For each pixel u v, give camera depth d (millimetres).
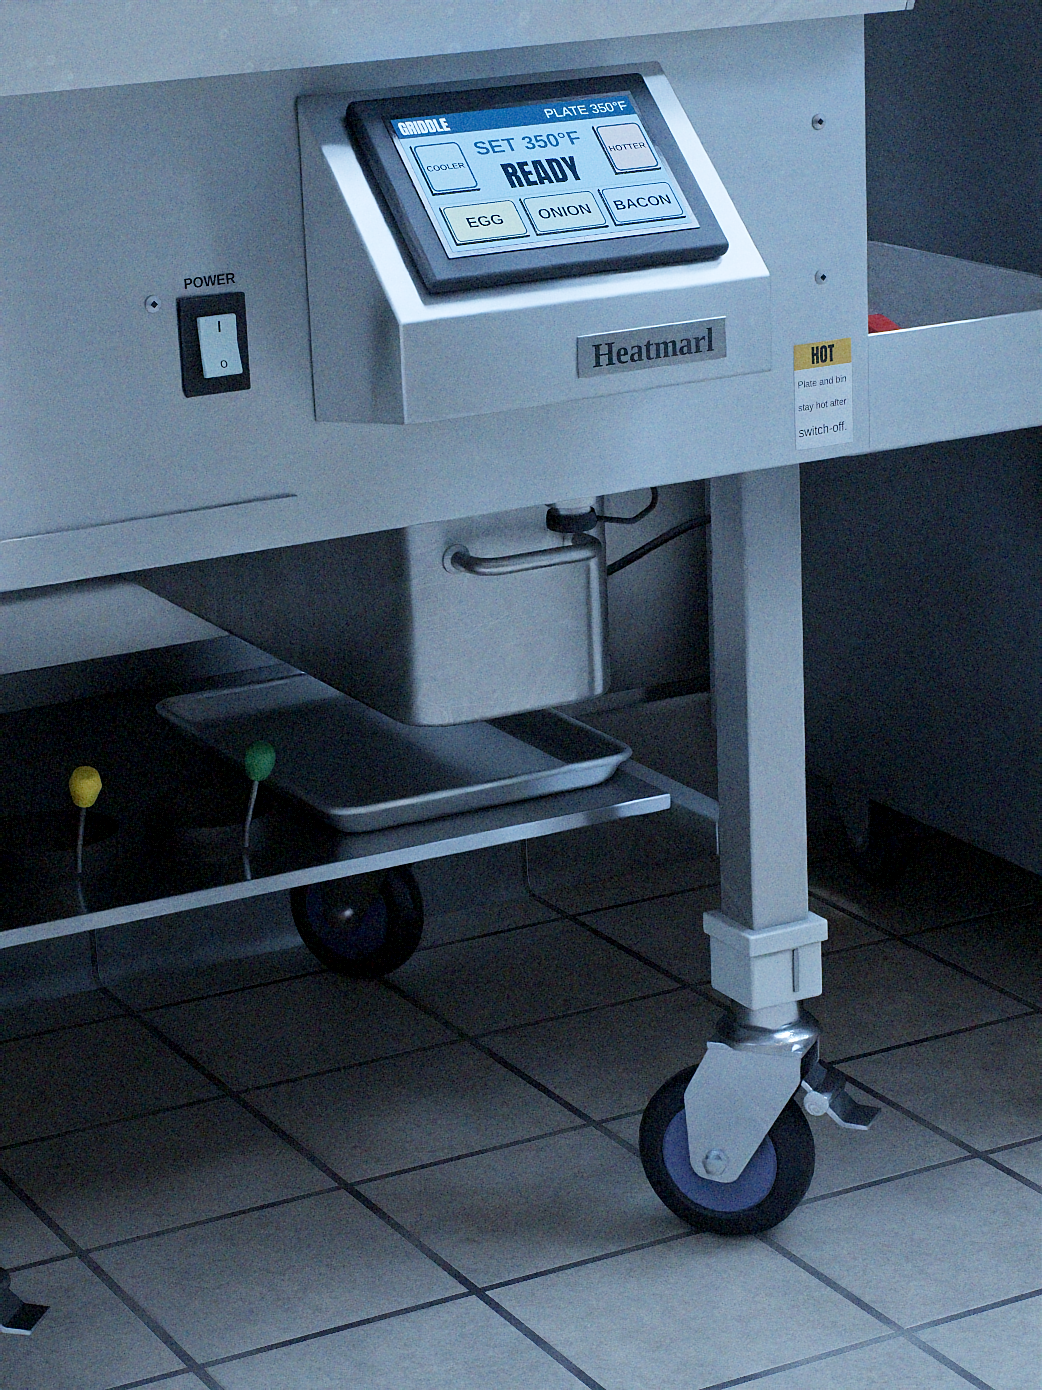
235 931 3021
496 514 2303
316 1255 2437
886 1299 2334
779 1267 2388
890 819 3080
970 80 2631
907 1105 2647
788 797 2328
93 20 1849
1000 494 2686
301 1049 2807
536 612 2334
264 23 1899
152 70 1884
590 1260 2412
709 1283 2368
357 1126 2652
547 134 1986
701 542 3169
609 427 2107
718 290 1980
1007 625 2707
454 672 2315
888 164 2746
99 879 2303
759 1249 2416
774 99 2109
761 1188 2408
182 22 1875
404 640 2312
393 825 2379
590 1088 2705
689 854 3222
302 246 1984
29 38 1837
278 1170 2580
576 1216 2481
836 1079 2392
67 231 1916
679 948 2994
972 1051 2744
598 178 1978
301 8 1904
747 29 2089
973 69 2625
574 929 3050
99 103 1908
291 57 1920
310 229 1973
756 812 2318
